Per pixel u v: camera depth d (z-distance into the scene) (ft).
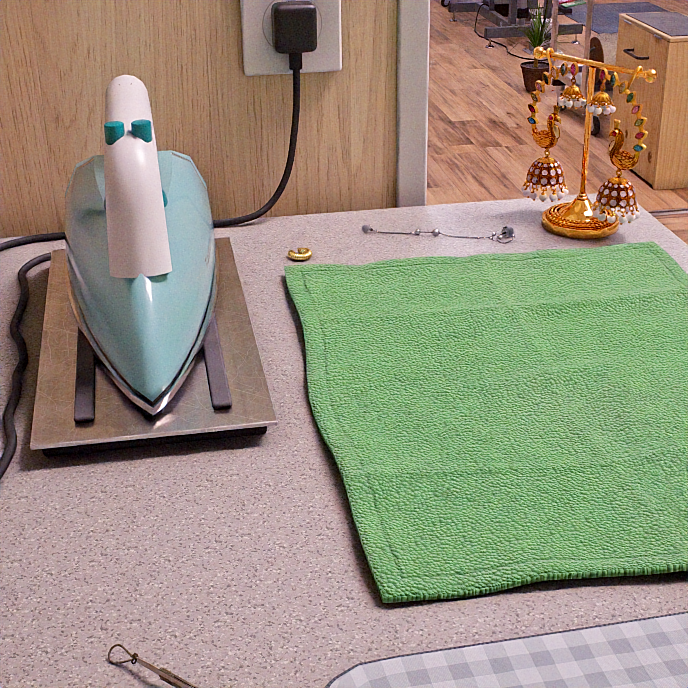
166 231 2.284
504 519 1.975
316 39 3.150
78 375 2.356
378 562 1.850
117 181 2.226
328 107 3.344
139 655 1.703
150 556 1.917
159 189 2.261
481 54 18.288
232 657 1.698
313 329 2.619
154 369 2.198
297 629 1.752
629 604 1.793
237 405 2.266
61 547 1.942
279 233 3.225
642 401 2.313
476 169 13.130
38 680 1.658
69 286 2.702
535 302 2.740
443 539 1.927
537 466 2.117
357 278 2.889
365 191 3.477
